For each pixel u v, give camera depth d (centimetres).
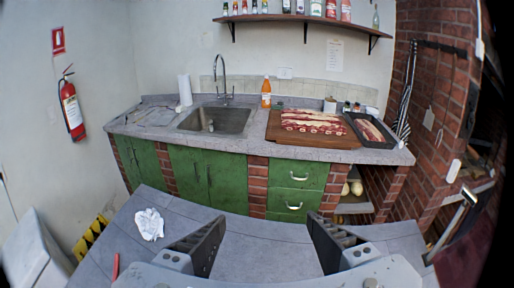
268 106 123.8
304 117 88.2
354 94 112.1
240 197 102.0
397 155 64.8
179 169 106.7
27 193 34.2
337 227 8.8
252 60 124.9
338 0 89.9
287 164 84.6
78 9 67.9
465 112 23.5
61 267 29.6
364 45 96.2
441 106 41.9
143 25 132.0
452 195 38.9
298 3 90.3
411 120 71.7
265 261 50.0
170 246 7.8
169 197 75.2
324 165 79.5
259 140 86.6
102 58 107.9
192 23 123.1
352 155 70.3
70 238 69.5
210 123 131.9
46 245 26.8
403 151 66.7
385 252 40.4
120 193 140.0
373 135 77.0
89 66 94.7
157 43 136.7
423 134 58.7
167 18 125.1
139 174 125.3
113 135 117.3
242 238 58.3
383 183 81.5
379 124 87.7
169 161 106.2
